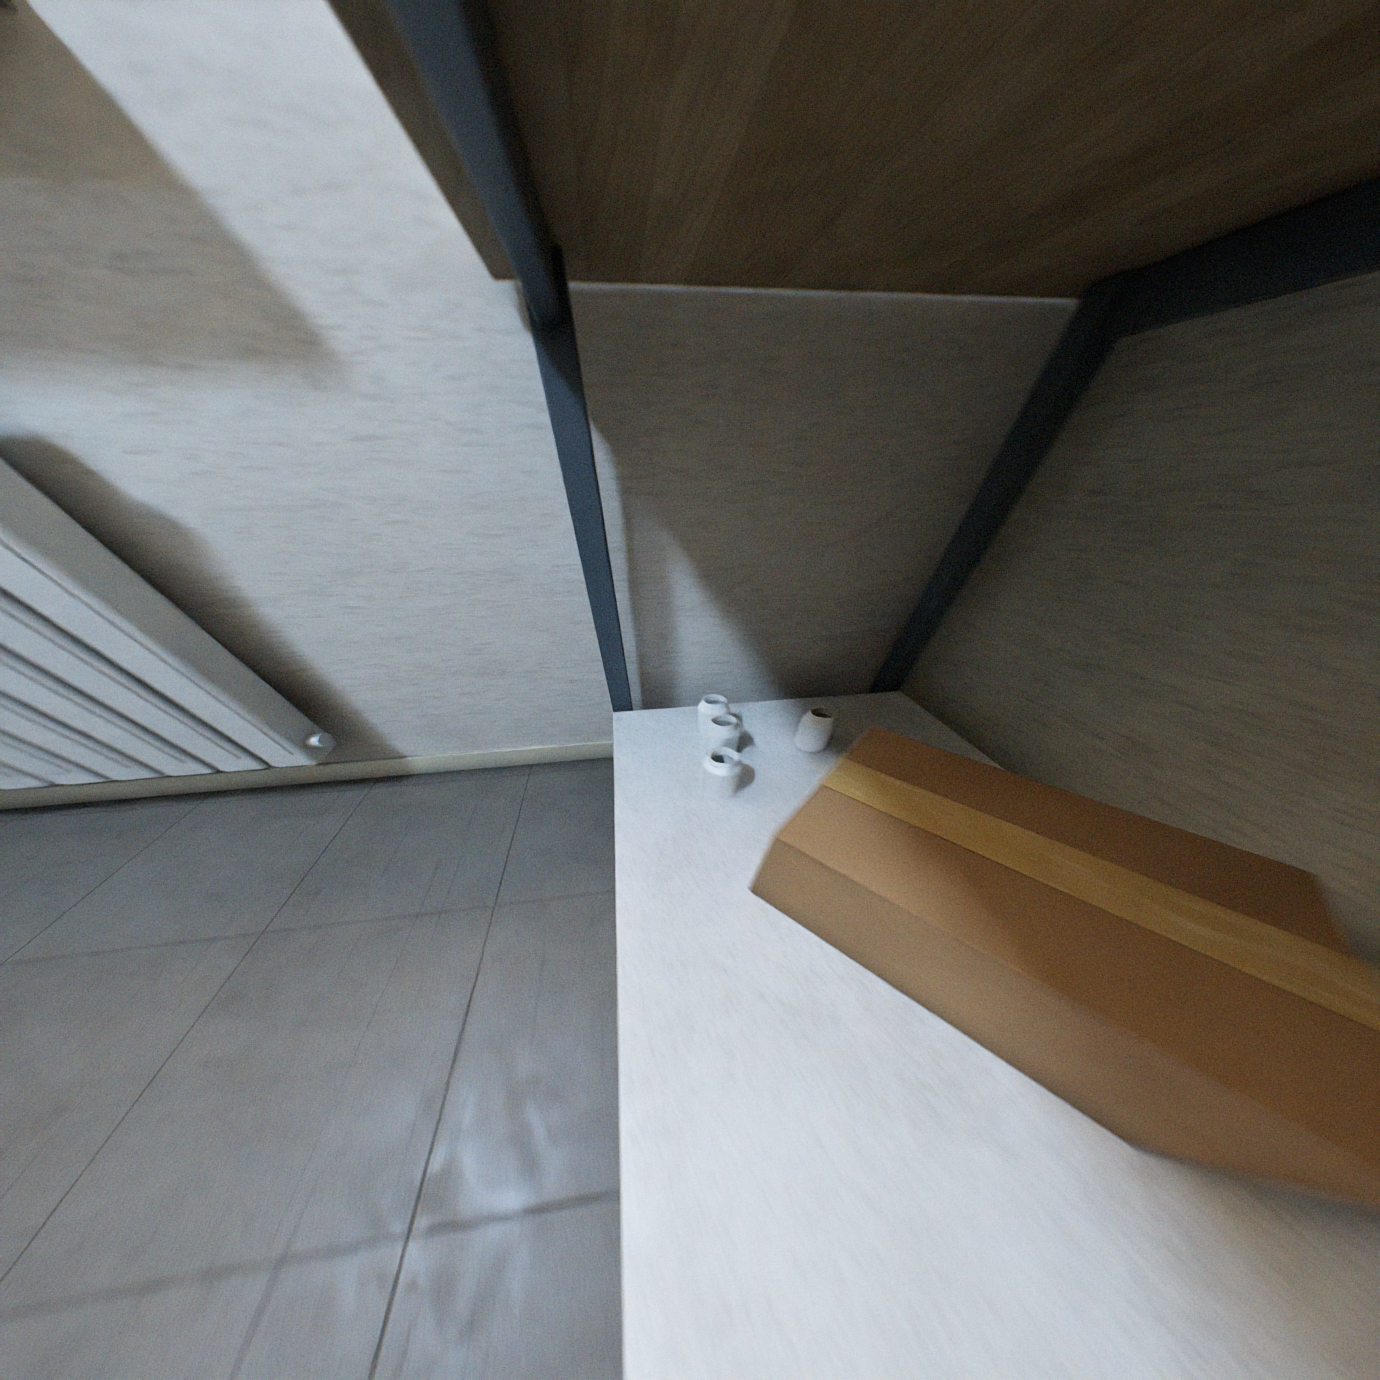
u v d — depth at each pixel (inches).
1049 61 5.99
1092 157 7.86
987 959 8.00
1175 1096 7.03
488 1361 11.04
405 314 13.26
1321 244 9.23
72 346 12.91
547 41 5.62
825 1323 7.19
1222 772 13.79
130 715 20.16
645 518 19.40
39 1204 13.52
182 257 11.84
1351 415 10.55
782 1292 7.47
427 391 14.82
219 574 18.98
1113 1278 7.56
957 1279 7.57
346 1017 18.08
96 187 10.78
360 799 30.24
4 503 13.63
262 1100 15.71
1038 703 19.83
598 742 32.54
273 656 22.85
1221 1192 8.43
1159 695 15.19
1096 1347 6.97
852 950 11.97
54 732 20.42
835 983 11.95
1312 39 5.73
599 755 33.88
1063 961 7.75
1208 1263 7.69
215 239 11.66
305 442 15.54
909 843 10.23
